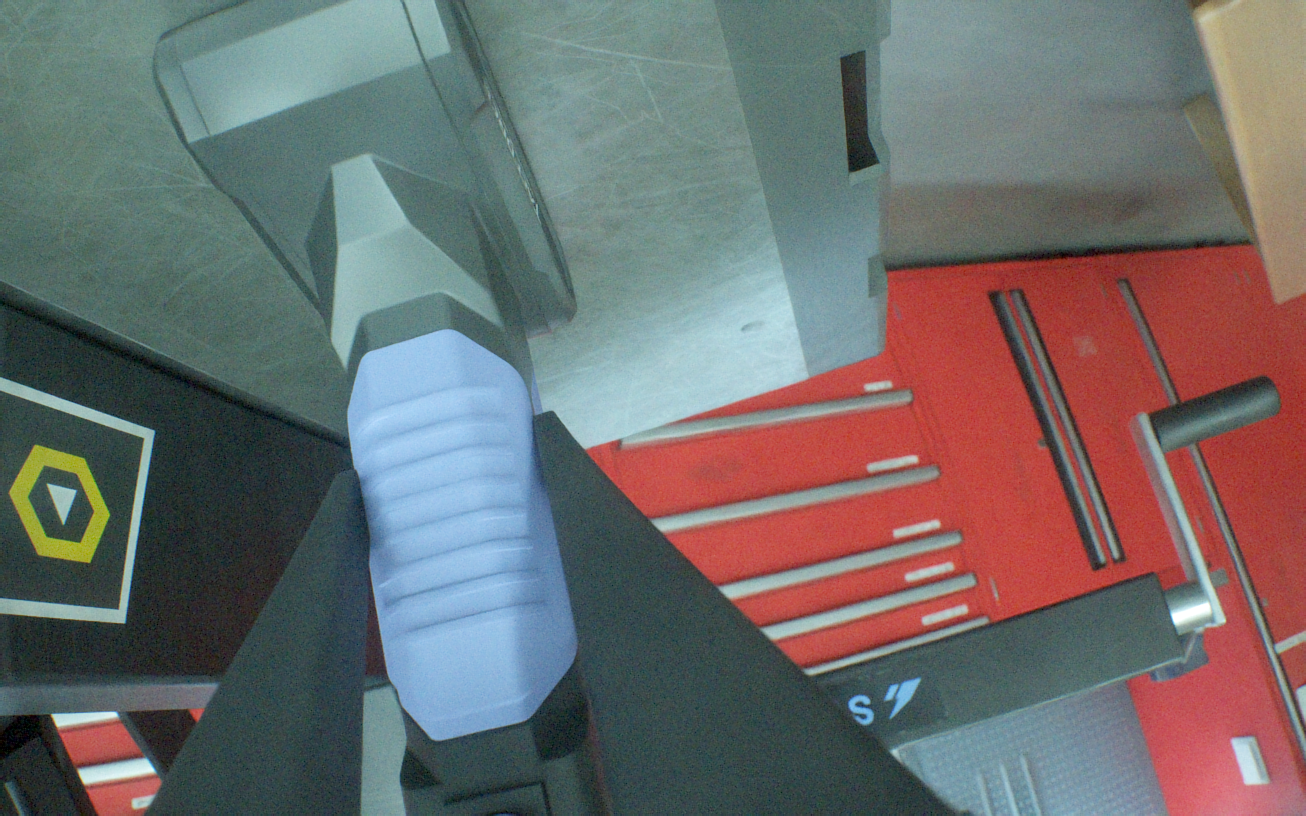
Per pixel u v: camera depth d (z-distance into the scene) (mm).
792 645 1679
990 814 2122
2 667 163
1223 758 2084
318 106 137
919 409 1973
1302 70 791
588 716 136
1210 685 2114
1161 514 2062
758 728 86
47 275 196
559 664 139
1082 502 1991
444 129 146
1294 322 2514
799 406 1852
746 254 281
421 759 136
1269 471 2230
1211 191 2215
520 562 141
